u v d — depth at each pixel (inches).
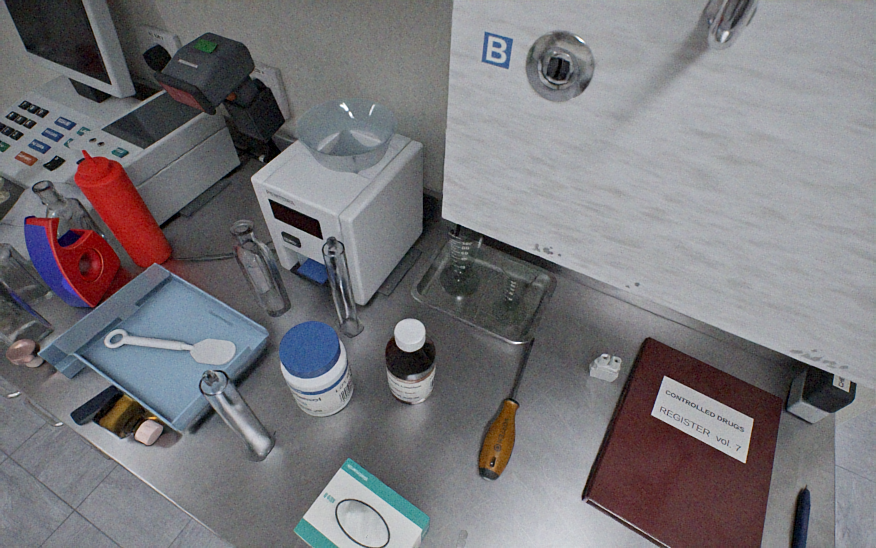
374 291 26.20
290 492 19.96
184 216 30.18
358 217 21.12
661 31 7.96
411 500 19.87
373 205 21.96
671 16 7.74
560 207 11.60
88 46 29.74
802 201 8.73
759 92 7.88
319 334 19.94
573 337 25.12
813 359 11.03
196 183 30.57
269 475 20.37
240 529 19.04
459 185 12.77
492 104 10.54
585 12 8.33
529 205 12.04
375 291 26.35
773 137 8.24
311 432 21.59
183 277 27.07
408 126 26.71
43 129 32.76
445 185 13.03
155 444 21.10
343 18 23.85
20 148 32.08
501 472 19.91
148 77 36.26
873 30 6.68
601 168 10.30
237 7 26.84
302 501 19.75
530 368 23.90
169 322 24.22
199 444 21.14
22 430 57.34
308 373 18.97
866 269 9.01
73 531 50.66
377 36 23.60
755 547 18.42
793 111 7.82
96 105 33.84
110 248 26.52
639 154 9.66
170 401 21.56
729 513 19.17
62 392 22.54
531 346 23.61
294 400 22.55
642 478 19.96
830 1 6.69
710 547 18.38
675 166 9.46
